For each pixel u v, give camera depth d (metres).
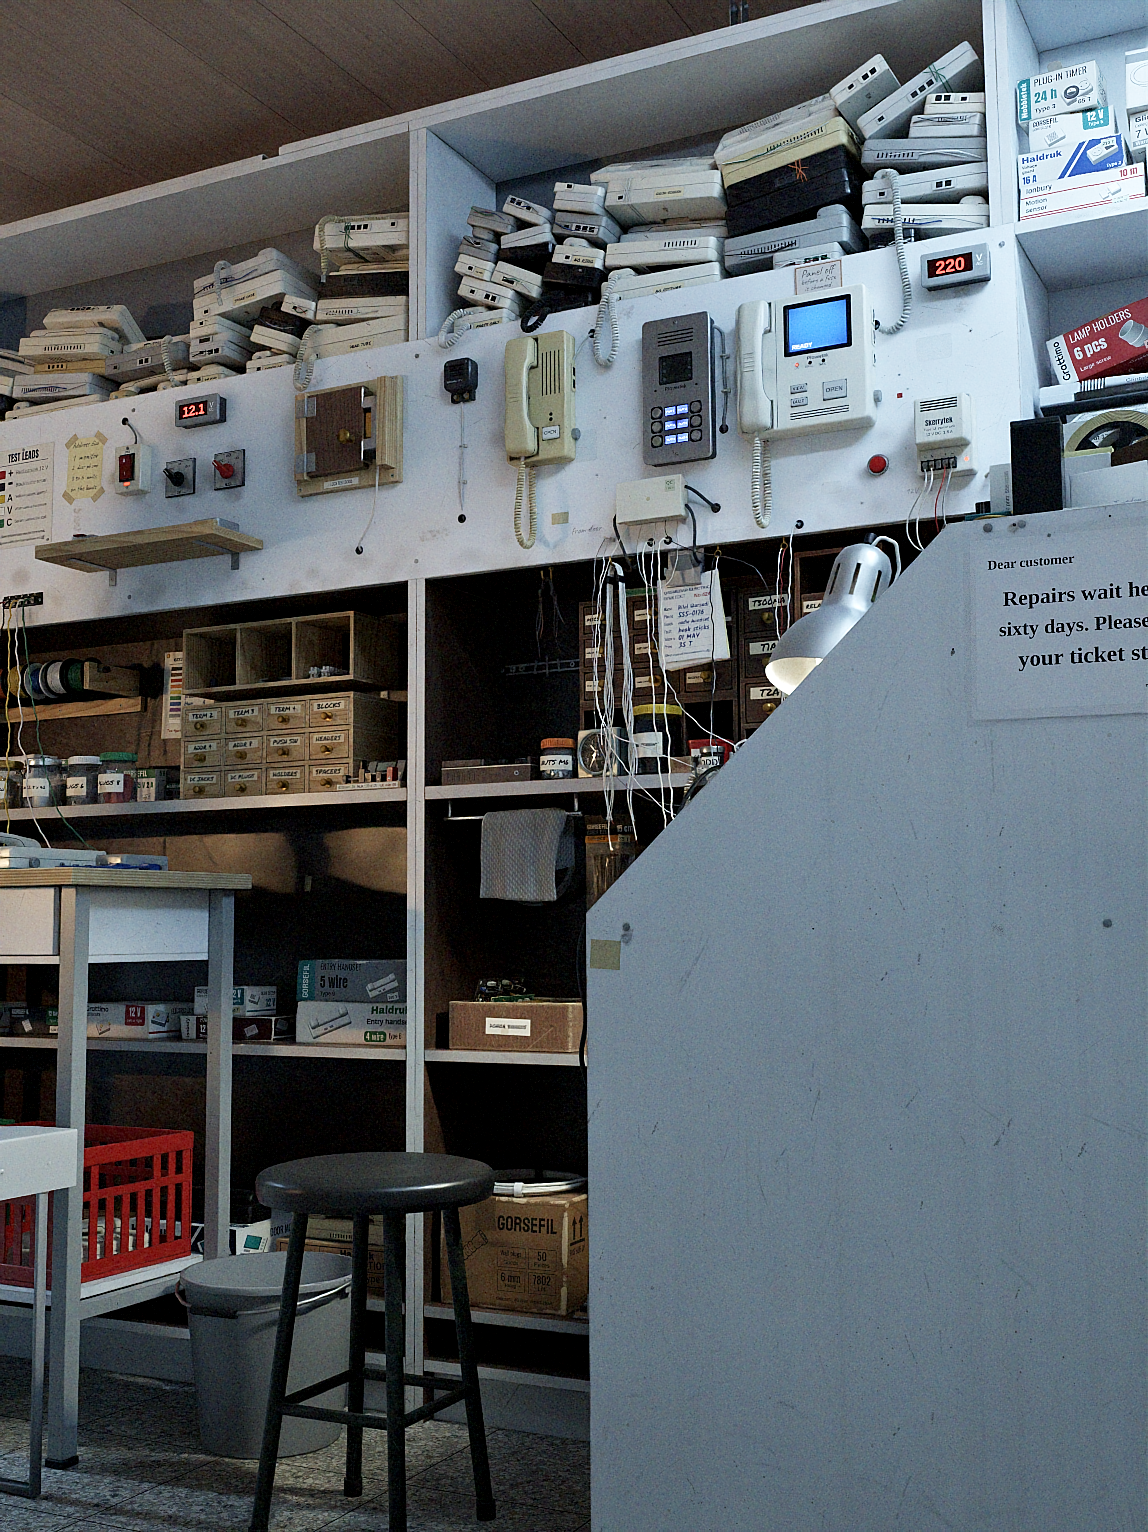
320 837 3.039
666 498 2.478
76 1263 2.401
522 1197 2.561
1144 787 1.484
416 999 2.637
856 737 1.610
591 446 2.584
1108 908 1.489
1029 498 1.594
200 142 3.159
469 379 2.669
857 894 1.595
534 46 2.824
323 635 3.003
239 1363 2.392
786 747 1.641
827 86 2.660
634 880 1.703
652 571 2.483
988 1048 1.525
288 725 2.916
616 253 2.621
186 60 2.861
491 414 2.673
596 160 2.904
